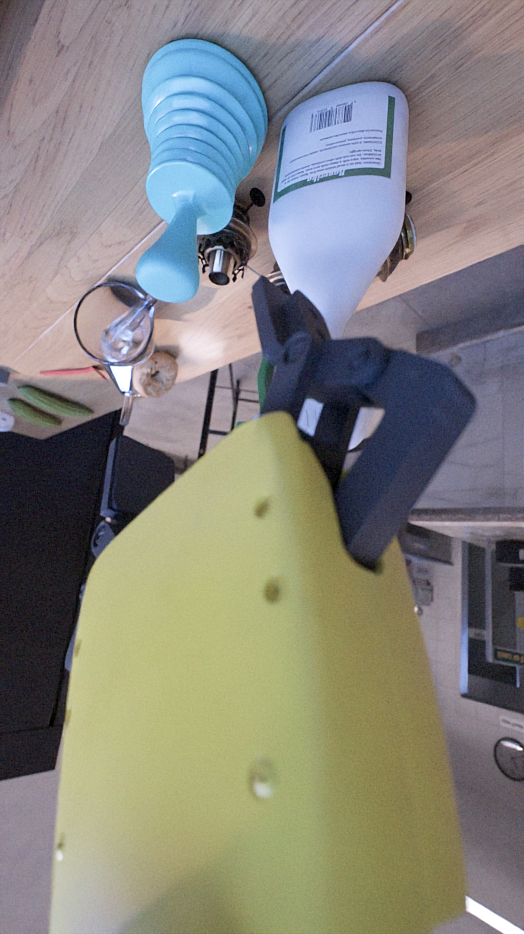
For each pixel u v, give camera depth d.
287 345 0.128
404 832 0.068
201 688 0.083
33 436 1.570
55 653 1.711
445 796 0.078
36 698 1.650
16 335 0.815
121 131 0.396
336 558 0.089
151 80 0.331
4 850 2.433
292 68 0.330
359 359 0.108
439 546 4.369
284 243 0.327
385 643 0.086
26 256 0.586
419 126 0.360
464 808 3.596
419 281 0.539
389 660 0.084
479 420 1.860
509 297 1.856
